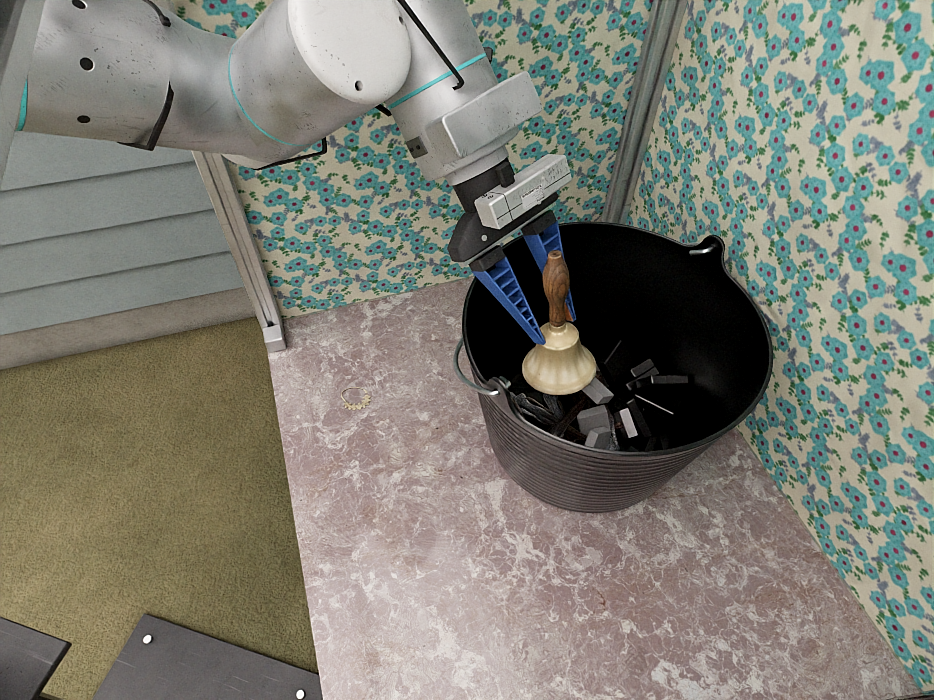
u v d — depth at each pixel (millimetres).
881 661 655
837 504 685
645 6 740
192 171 1641
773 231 678
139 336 2023
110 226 1695
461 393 866
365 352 911
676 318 789
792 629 674
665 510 760
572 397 825
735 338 704
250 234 779
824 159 590
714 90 714
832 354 640
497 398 586
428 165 536
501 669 646
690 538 738
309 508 756
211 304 2011
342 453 804
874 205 551
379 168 794
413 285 981
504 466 765
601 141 879
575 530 742
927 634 610
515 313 606
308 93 439
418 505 760
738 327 701
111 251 1747
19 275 1716
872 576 661
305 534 735
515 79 502
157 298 1919
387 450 808
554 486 684
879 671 649
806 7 569
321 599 688
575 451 570
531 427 576
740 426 823
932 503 568
